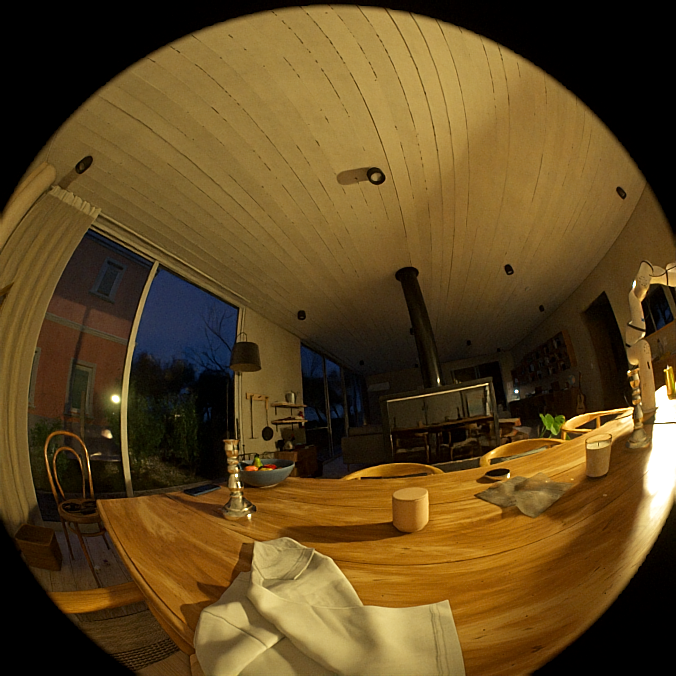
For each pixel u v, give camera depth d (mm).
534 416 4785
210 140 728
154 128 383
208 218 1476
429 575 189
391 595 165
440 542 272
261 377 3263
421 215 1695
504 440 1712
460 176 1143
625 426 222
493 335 5290
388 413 2147
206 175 1028
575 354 2888
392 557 263
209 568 209
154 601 82
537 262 2038
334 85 467
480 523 287
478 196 1310
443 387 1970
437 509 416
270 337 3661
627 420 237
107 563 349
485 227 1695
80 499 467
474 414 1795
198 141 694
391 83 414
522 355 5954
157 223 1286
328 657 61
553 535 134
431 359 2266
